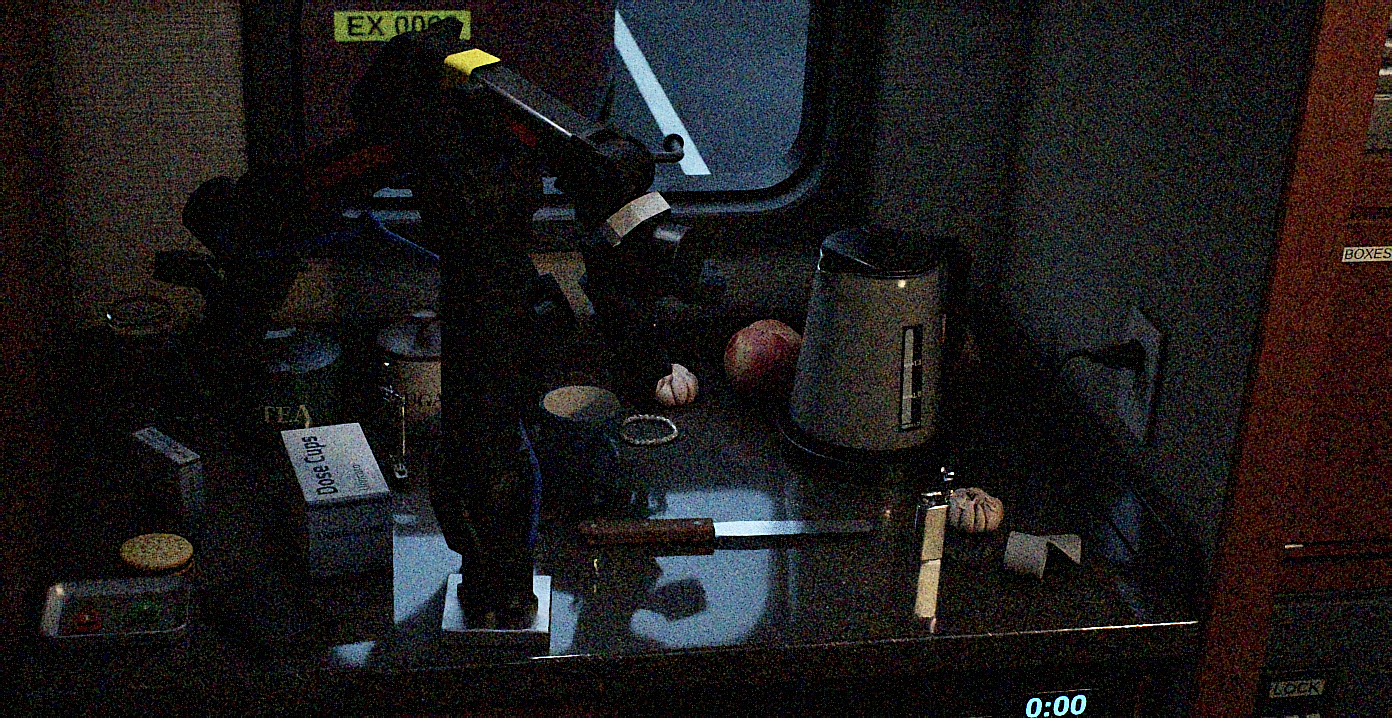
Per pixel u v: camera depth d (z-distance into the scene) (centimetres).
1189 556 175.3
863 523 187.1
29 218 177.6
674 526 183.6
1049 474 199.6
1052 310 209.7
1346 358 184.6
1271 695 203.3
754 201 218.5
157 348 173.3
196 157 203.0
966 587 178.8
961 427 199.3
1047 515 191.7
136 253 206.2
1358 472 190.4
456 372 160.3
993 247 223.2
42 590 171.8
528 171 155.8
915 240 196.1
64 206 202.8
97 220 204.0
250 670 162.0
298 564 177.6
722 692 177.2
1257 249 163.5
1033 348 213.8
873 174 216.9
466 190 151.3
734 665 168.7
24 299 172.9
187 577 174.8
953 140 216.8
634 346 191.3
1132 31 186.8
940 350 197.1
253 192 169.3
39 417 179.5
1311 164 157.4
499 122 157.0
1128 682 187.9
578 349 217.4
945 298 224.9
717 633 170.0
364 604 171.9
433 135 152.3
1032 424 186.3
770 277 220.0
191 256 181.8
